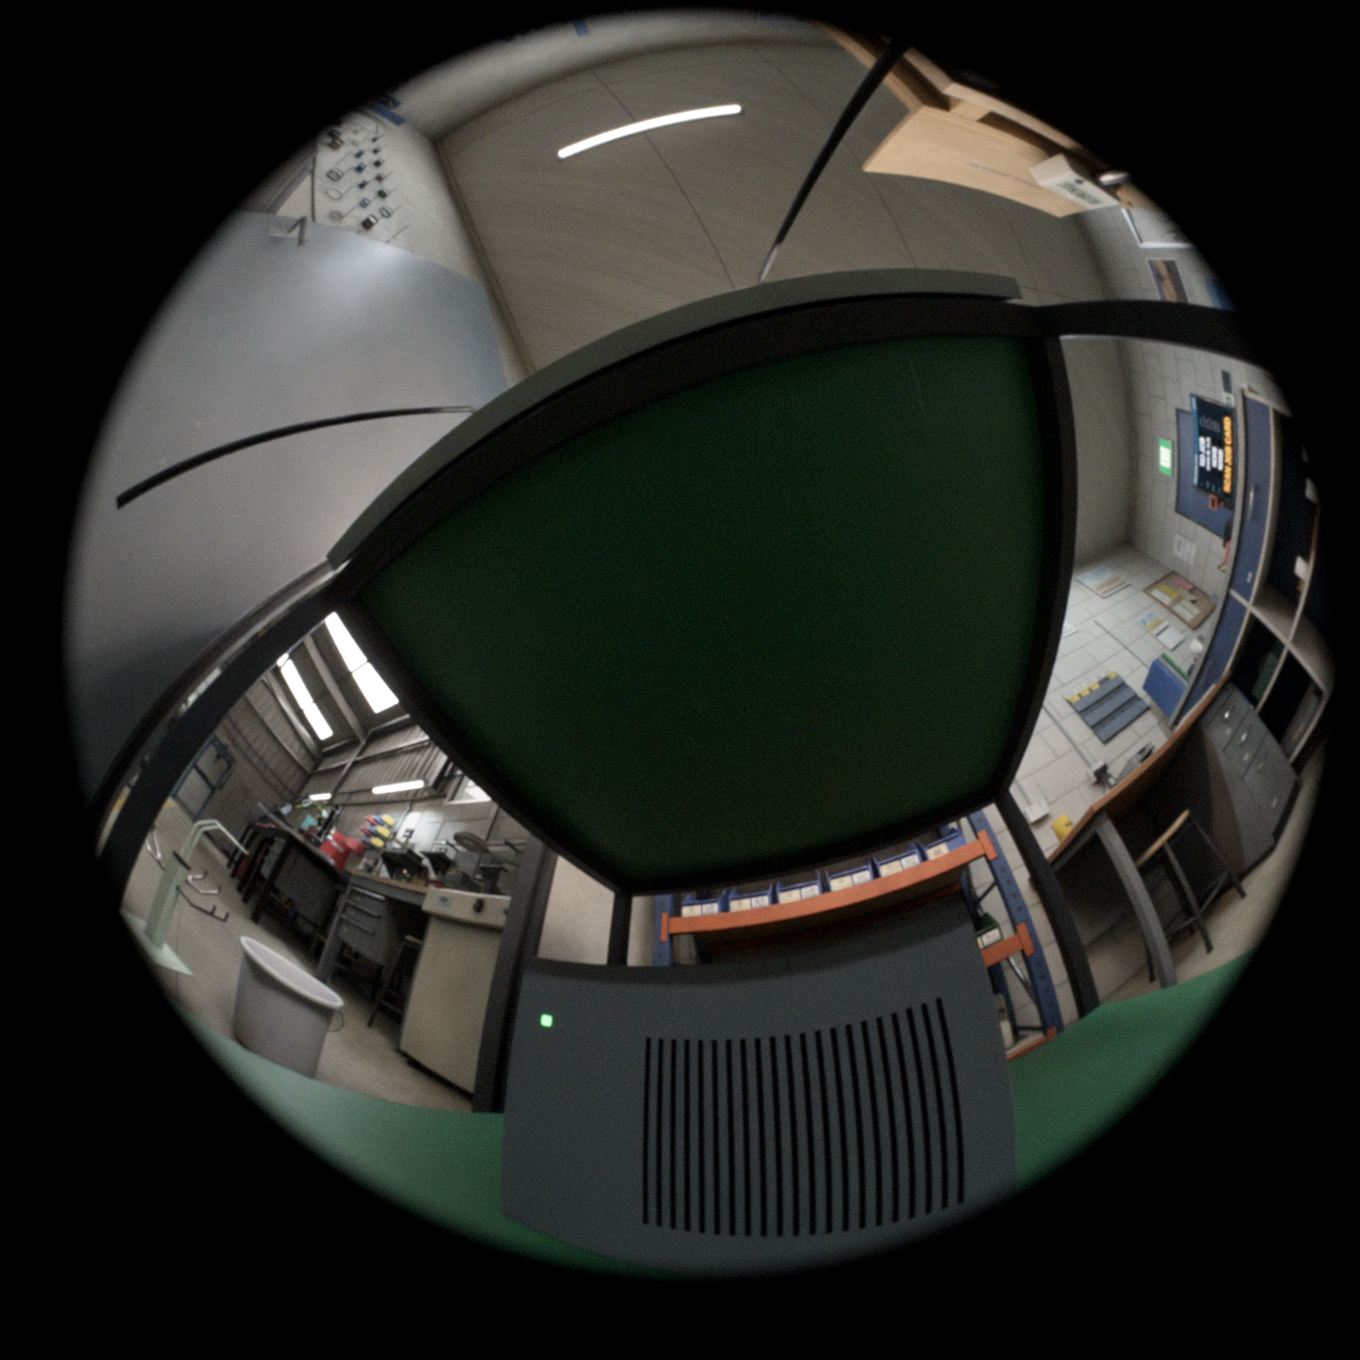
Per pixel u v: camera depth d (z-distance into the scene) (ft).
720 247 3.981
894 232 3.327
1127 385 3.521
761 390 1.003
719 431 1.083
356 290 1.051
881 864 3.243
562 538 1.276
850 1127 0.224
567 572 1.350
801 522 1.251
